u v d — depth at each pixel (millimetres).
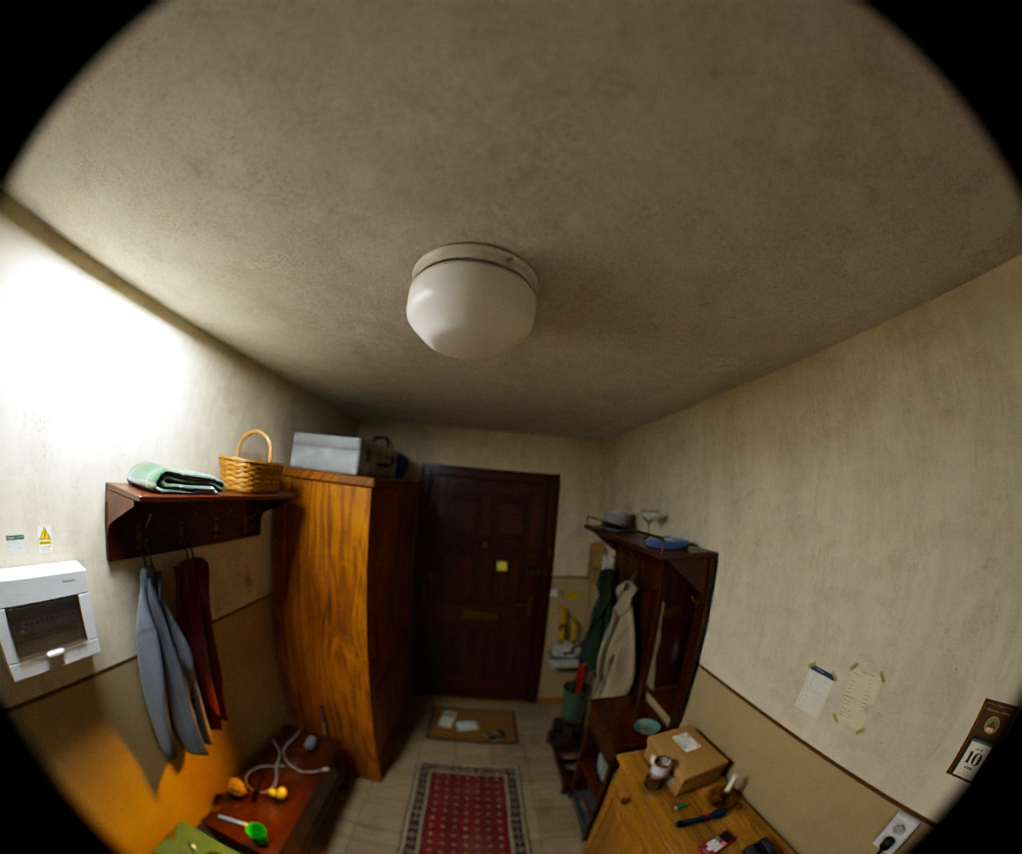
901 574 349
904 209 162
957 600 177
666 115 228
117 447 500
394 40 147
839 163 176
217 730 662
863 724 272
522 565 2545
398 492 1935
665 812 510
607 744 1034
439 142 309
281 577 1345
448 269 527
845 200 225
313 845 558
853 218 245
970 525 190
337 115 238
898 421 414
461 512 2557
